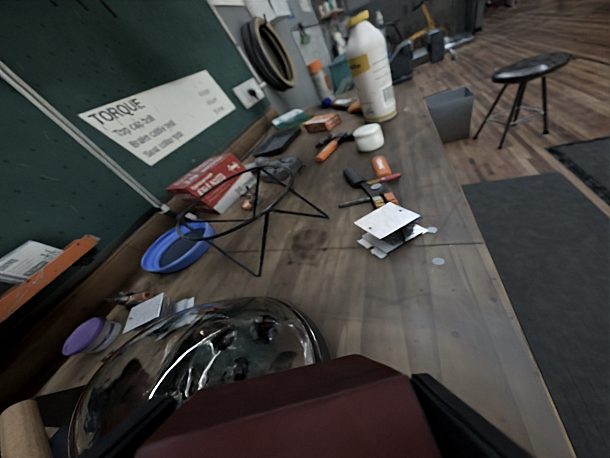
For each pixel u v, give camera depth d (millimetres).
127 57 562
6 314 295
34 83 411
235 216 522
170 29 684
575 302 772
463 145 1704
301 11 1857
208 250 453
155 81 619
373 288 248
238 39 1026
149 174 571
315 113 974
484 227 1120
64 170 431
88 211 454
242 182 596
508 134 1592
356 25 449
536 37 2773
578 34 2364
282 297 289
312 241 348
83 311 424
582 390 627
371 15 4184
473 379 163
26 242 355
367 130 464
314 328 181
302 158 630
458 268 227
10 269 319
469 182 1394
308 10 2020
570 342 705
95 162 475
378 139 475
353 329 223
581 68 1856
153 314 295
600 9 2636
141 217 562
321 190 454
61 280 407
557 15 3076
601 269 811
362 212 352
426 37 716
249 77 1023
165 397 70
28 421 221
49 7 444
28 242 347
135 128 556
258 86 1058
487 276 211
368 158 477
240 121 923
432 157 388
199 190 506
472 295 204
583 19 2613
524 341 168
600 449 550
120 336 359
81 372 332
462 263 229
